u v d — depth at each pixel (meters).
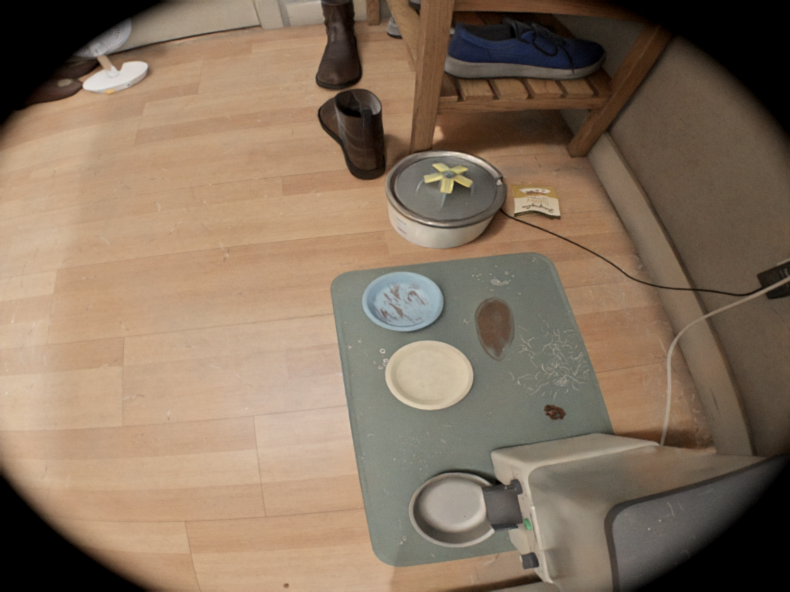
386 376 0.580
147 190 0.767
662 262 0.650
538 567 0.390
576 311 0.666
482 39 0.535
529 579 0.501
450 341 0.641
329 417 0.597
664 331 0.652
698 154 0.528
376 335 0.645
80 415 0.591
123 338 0.644
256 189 0.765
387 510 0.541
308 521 0.537
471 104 0.618
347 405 0.601
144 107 0.871
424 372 0.614
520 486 0.422
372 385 0.613
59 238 0.724
